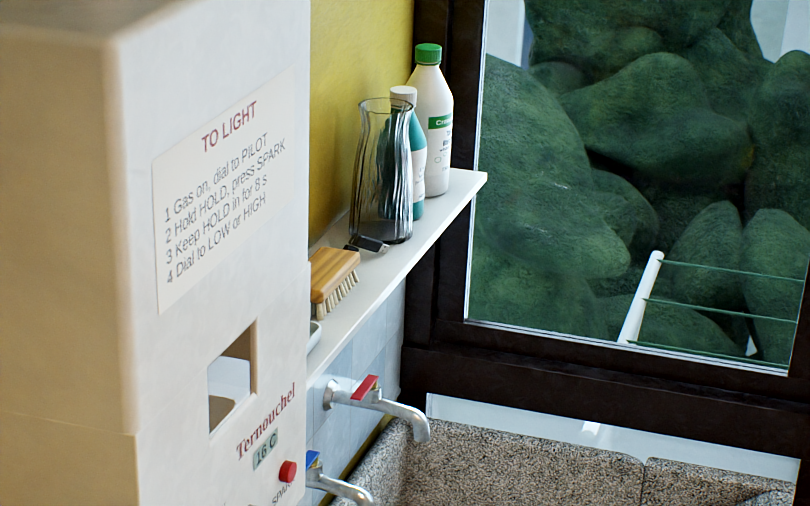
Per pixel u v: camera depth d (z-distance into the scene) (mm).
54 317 1044
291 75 1213
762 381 2364
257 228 1208
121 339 1036
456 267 2440
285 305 1304
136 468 1084
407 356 2510
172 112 1025
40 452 1106
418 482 2542
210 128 1087
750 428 2373
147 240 1027
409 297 2471
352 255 1883
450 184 2211
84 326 1039
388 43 2164
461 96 2302
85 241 1006
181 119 1040
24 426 1099
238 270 1189
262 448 1317
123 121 963
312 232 2019
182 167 1056
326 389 2173
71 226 1004
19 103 972
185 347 1122
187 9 1018
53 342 1054
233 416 1247
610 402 2430
